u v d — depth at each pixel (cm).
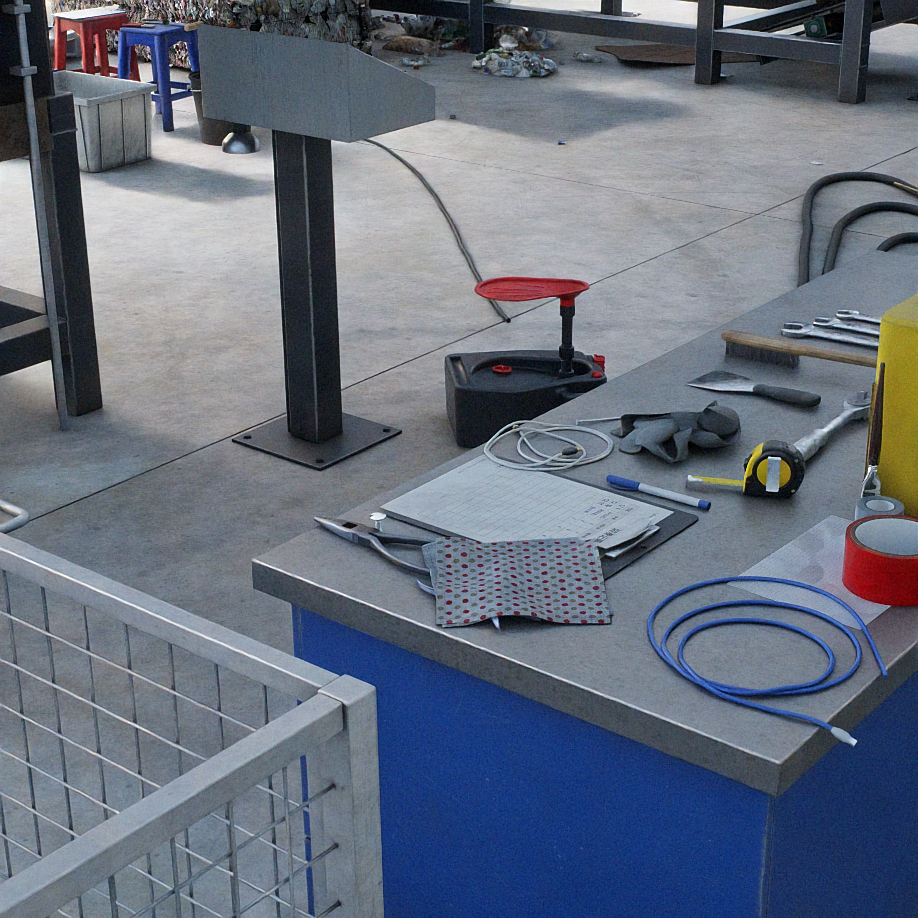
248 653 122.1
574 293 444.4
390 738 199.5
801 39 849.6
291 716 113.6
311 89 406.5
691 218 654.2
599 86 889.3
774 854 171.0
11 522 144.0
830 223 645.7
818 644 182.2
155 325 545.2
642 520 207.3
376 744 118.6
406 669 194.0
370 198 686.7
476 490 218.5
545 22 941.7
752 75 912.0
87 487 430.4
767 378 255.3
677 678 176.1
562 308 448.9
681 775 172.7
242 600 374.2
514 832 191.1
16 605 373.3
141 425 467.9
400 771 200.3
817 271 590.4
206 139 776.2
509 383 454.3
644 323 541.8
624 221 651.4
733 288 573.9
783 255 608.2
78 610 370.8
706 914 176.6
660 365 260.9
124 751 319.9
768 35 861.1
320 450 448.0
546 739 183.3
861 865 191.4
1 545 138.6
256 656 121.7
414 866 204.2
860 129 790.9
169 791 105.8
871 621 186.7
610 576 196.9
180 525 409.5
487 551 201.6
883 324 204.9
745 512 212.5
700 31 882.8
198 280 588.6
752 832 169.2
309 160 423.5
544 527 208.3
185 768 314.5
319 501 421.2
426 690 193.0
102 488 429.7
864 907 195.5
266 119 419.0
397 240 631.0
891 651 180.7
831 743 170.4
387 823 204.8
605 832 182.1
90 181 717.0
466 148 764.6
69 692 139.7
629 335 531.5
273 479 433.7
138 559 393.1
